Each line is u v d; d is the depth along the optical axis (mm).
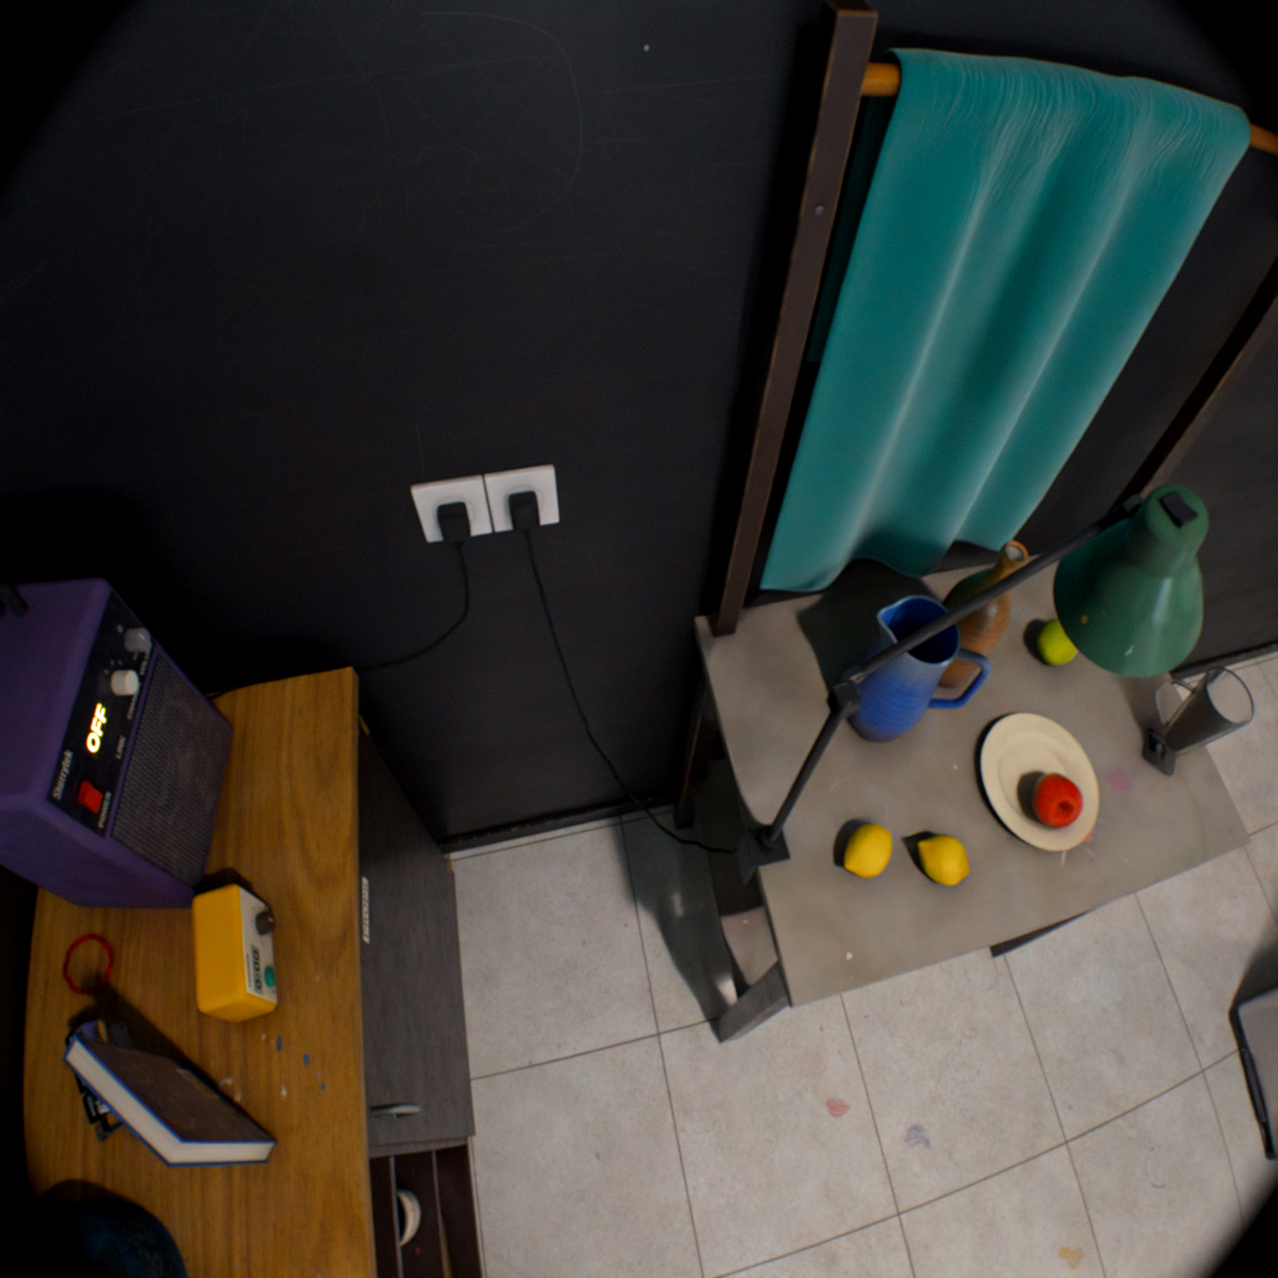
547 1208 1344
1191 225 635
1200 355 903
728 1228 1341
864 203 618
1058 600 638
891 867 922
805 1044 1518
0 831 538
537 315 661
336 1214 625
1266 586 1648
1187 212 622
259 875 778
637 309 681
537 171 556
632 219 608
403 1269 1008
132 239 505
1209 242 745
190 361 602
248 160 490
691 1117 1440
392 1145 868
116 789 608
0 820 518
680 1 479
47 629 574
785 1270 1306
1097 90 523
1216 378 868
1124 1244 1315
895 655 610
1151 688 1075
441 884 1400
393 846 1070
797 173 563
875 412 751
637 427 799
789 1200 1369
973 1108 1460
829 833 941
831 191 560
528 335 676
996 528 1024
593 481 849
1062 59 555
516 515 815
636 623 1112
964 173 557
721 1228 1341
